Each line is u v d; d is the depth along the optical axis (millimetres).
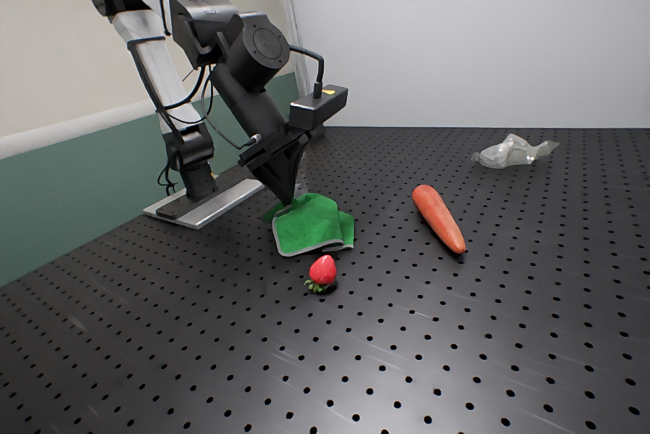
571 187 514
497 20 713
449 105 855
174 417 287
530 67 722
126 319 412
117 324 406
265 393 294
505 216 474
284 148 427
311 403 279
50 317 441
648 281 332
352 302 375
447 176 621
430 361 295
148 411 296
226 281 448
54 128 907
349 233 487
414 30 813
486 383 269
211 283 449
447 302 352
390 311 354
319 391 287
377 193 606
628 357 272
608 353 274
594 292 331
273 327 361
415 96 892
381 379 287
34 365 372
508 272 376
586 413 238
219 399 296
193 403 296
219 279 454
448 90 839
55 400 323
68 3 896
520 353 287
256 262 476
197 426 277
